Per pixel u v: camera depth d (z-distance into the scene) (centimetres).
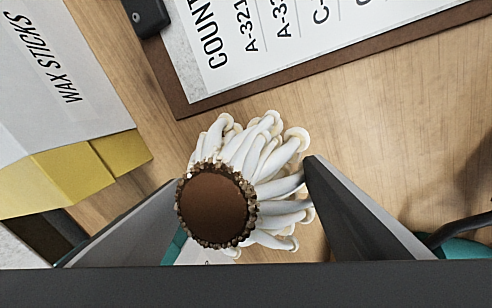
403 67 9.0
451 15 7.6
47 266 20.6
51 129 9.7
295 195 11.2
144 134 15.6
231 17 9.5
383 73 9.4
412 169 11.2
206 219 6.7
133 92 13.9
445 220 12.1
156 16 9.8
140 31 10.4
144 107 14.3
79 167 10.6
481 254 10.5
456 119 9.4
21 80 9.1
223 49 10.3
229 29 9.8
